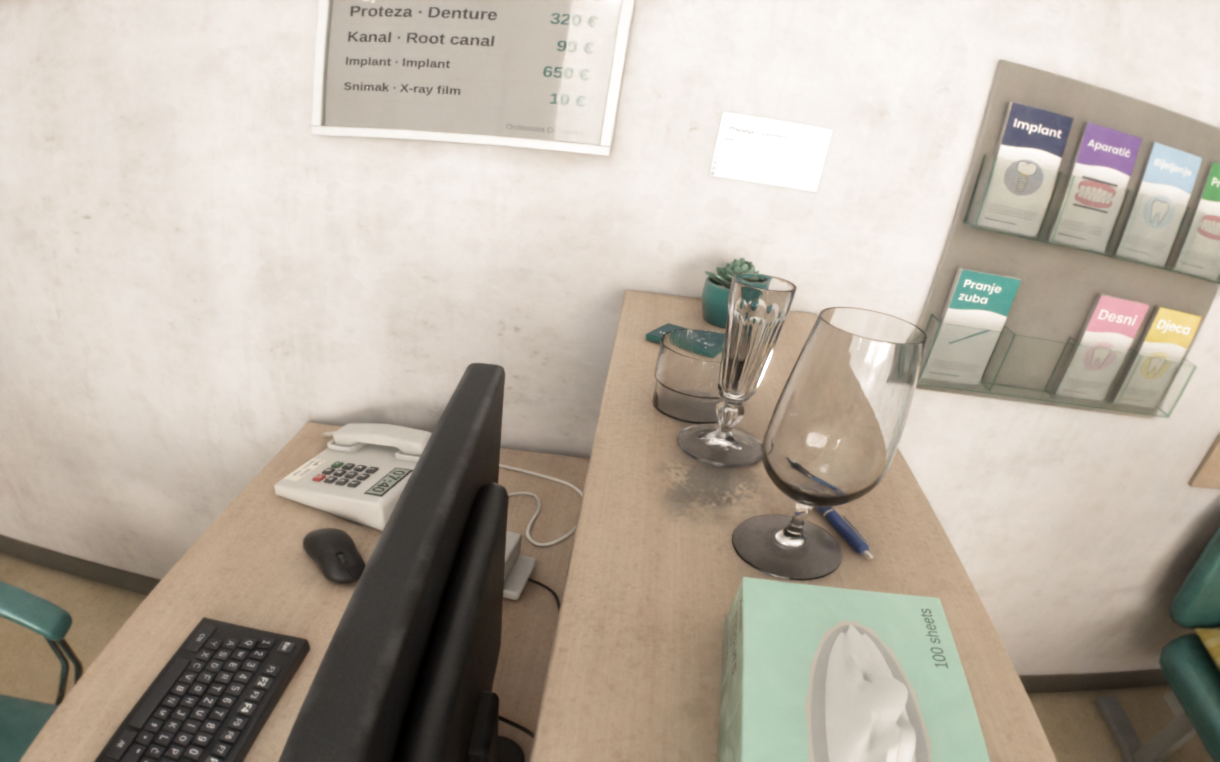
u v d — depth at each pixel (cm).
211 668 61.8
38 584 144.2
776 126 87.9
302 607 75.2
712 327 89.4
